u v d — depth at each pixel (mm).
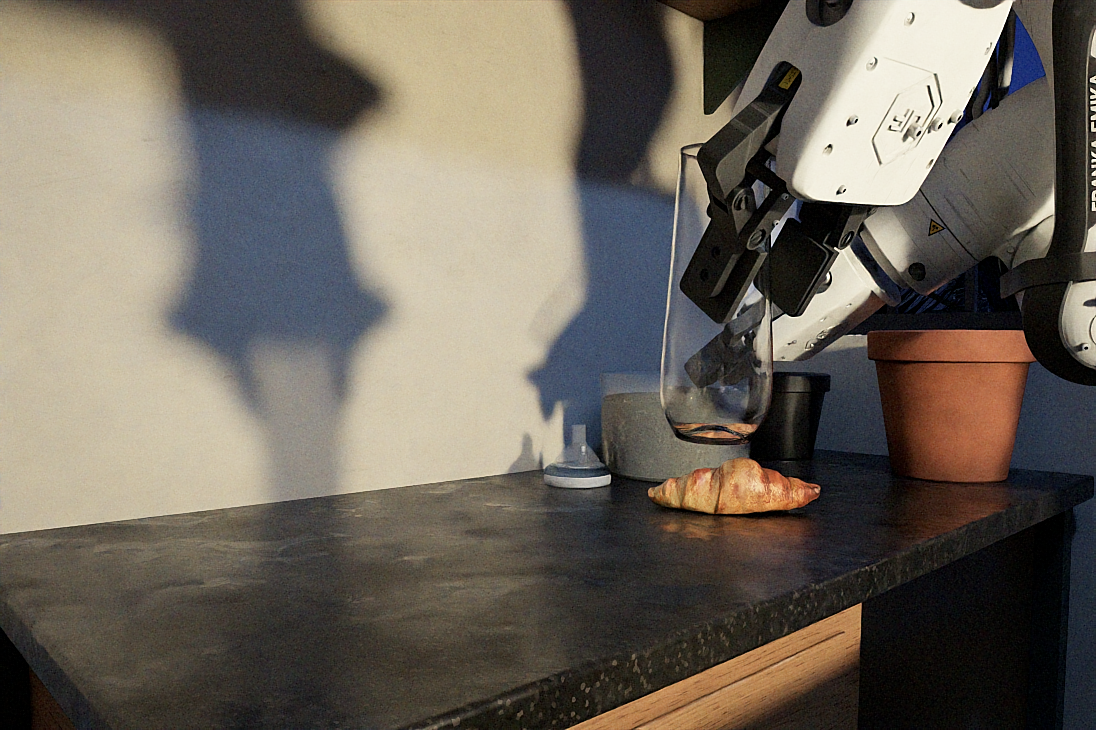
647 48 1038
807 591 473
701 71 1112
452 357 845
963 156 581
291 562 516
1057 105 494
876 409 1077
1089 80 476
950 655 1007
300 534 593
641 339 1039
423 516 662
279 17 713
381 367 790
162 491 656
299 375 734
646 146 1039
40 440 596
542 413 929
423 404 823
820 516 669
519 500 735
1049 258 513
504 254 889
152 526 610
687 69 1092
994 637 969
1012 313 1016
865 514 677
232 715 300
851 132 327
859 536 598
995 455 830
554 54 932
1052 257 511
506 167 888
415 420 817
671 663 390
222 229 685
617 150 1004
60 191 601
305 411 738
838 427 1115
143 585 460
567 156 948
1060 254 509
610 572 502
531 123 911
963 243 591
